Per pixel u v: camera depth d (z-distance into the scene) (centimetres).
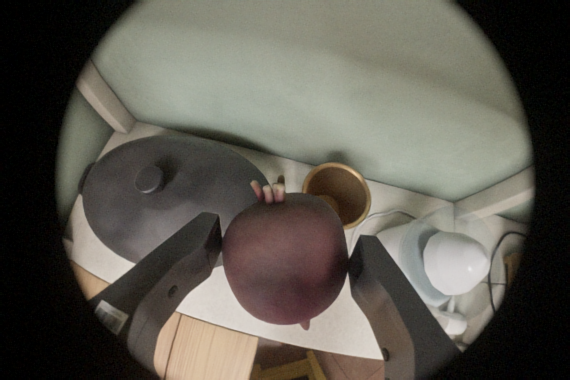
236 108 34.8
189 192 26.2
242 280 9.2
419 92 23.7
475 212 39.0
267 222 9.6
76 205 36.9
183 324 35.8
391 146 34.2
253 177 30.1
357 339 33.5
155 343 7.1
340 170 35.0
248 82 29.0
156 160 27.7
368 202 32.2
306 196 11.5
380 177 44.3
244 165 30.8
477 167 32.8
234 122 38.7
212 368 33.3
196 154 29.3
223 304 33.8
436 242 26.1
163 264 7.7
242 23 21.2
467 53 17.7
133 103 40.0
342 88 26.3
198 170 27.9
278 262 8.7
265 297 8.8
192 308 33.0
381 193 44.7
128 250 24.3
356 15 18.0
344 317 34.8
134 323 5.9
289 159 45.8
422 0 15.0
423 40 18.2
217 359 34.1
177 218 25.1
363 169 43.0
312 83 26.7
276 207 10.4
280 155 45.9
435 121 26.9
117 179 26.1
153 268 7.5
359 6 17.2
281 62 24.8
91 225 25.7
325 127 34.0
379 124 30.4
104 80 34.1
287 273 8.7
